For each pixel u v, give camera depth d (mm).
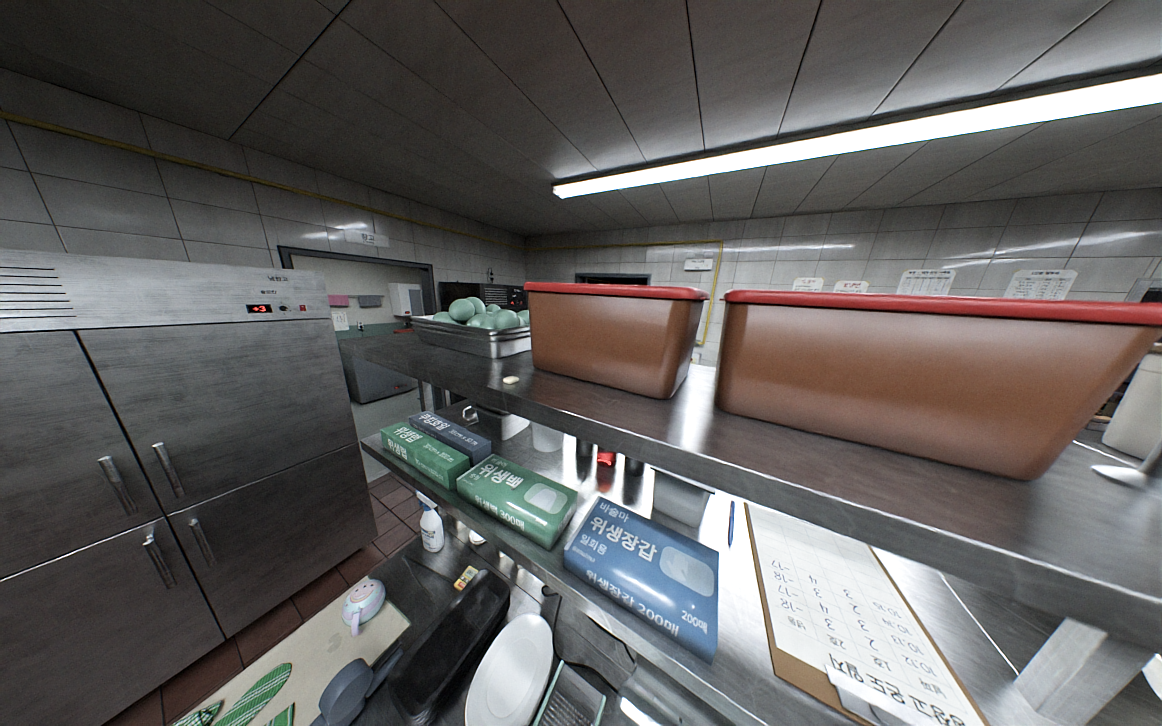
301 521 1370
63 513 839
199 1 697
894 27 670
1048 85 815
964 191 1556
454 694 631
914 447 273
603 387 436
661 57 789
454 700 622
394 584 854
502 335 551
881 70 793
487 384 422
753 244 2308
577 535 457
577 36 741
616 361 412
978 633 383
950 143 1120
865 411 285
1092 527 196
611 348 411
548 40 754
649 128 1125
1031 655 361
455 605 755
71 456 835
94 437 861
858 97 900
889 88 857
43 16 762
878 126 1001
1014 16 632
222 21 749
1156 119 928
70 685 898
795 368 306
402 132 1252
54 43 853
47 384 787
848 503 210
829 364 289
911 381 261
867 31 683
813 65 788
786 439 300
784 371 312
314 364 1309
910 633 375
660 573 401
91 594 903
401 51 814
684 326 357
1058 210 1546
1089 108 835
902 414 271
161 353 941
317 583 1559
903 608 406
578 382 454
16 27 803
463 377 448
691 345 471
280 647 693
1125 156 1146
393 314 4560
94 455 866
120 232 1210
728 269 2442
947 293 1820
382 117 1146
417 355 572
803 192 1686
